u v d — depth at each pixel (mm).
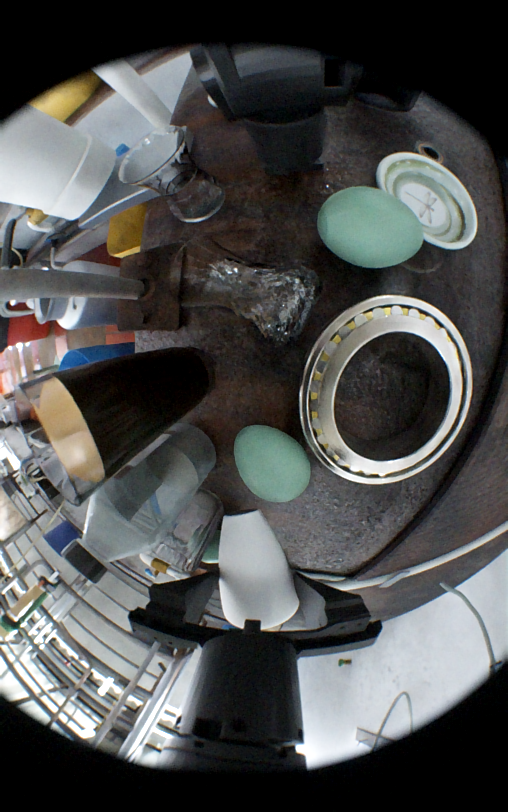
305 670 456
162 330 184
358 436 162
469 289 73
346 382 149
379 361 133
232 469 222
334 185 82
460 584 163
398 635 226
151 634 66
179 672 587
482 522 111
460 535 131
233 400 189
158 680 355
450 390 89
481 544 109
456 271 73
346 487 185
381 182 55
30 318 1086
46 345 1505
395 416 143
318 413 130
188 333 177
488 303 66
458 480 118
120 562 931
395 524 181
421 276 91
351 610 67
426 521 147
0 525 1009
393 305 90
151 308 172
